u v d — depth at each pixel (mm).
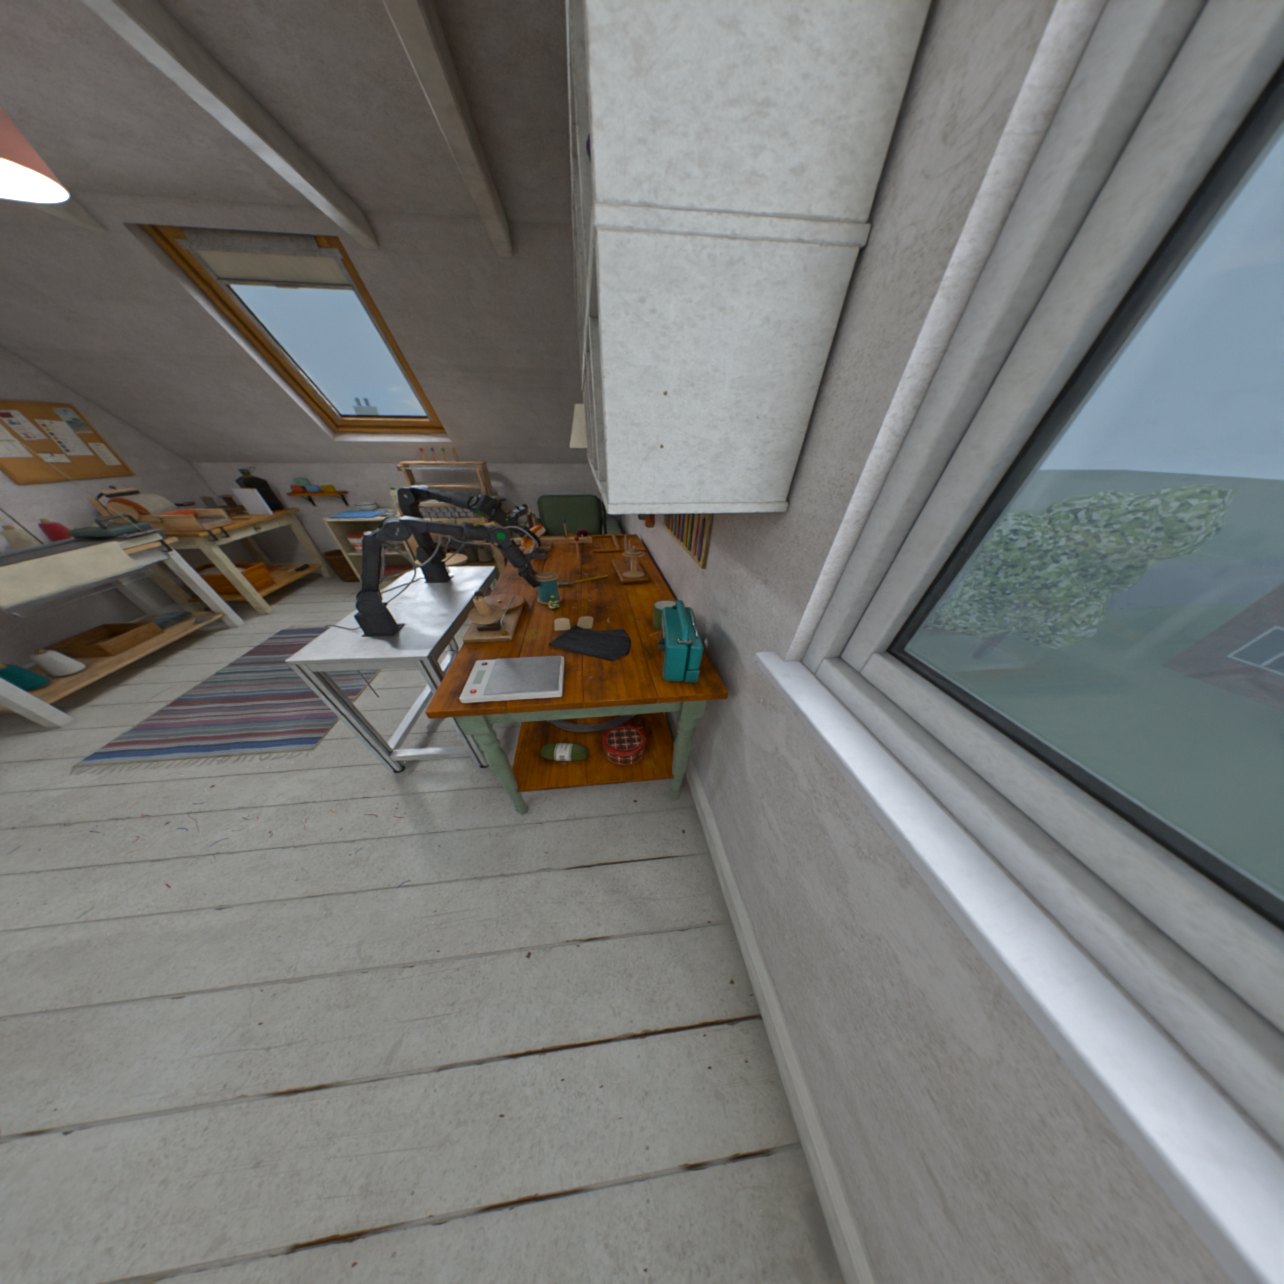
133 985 868
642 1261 583
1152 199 226
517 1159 665
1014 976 262
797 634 579
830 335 421
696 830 1222
